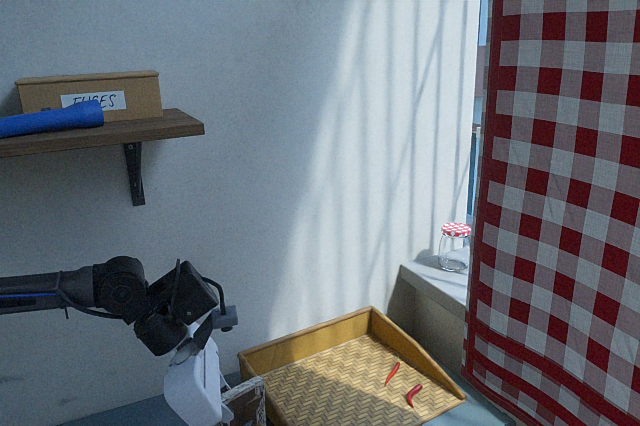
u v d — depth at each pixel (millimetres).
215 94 966
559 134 605
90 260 954
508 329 723
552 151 617
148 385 1079
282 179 1076
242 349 1153
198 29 920
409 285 1314
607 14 517
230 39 949
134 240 979
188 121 790
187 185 993
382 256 1249
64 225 917
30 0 801
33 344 953
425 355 1090
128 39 876
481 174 722
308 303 1195
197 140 977
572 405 648
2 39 799
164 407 1031
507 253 699
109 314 699
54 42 831
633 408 570
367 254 1228
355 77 1081
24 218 886
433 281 1181
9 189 863
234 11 938
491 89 678
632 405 570
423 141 1204
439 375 1066
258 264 1109
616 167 540
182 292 711
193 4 905
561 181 613
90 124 759
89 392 1027
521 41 622
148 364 1065
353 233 1193
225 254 1069
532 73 619
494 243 714
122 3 857
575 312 624
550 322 663
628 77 509
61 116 733
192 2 903
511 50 636
